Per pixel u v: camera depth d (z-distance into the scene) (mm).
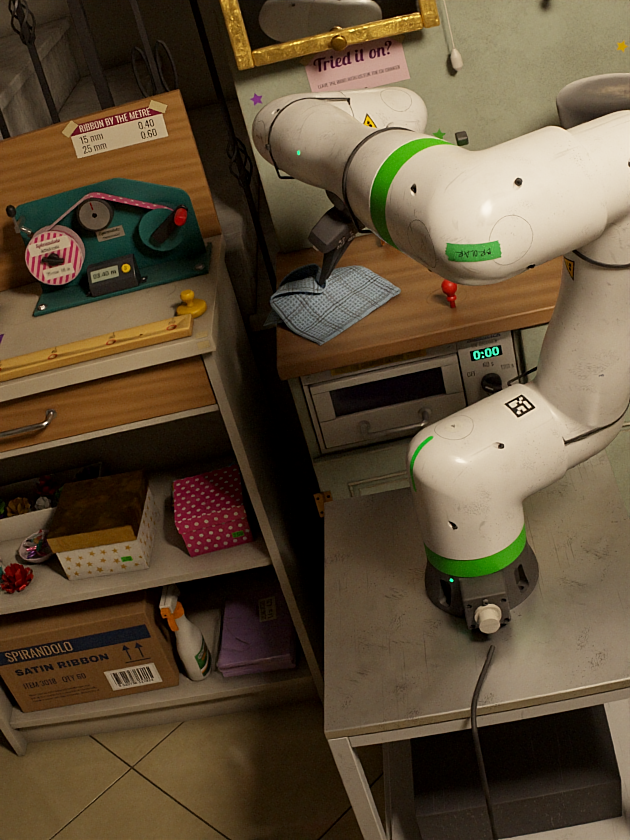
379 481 1755
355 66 1757
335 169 1152
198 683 2149
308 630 2036
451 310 1635
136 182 1794
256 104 1791
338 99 1329
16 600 1984
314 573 2304
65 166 1857
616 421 1303
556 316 1222
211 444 2206
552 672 1257
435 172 981
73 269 1837
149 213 1786
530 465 1279
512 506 1303
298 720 2125
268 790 1991
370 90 1359
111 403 1715
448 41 1735
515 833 1526
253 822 1933
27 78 2190
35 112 2272
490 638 1330
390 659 1343
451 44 1738
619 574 1362
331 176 1170
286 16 1621
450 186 958
